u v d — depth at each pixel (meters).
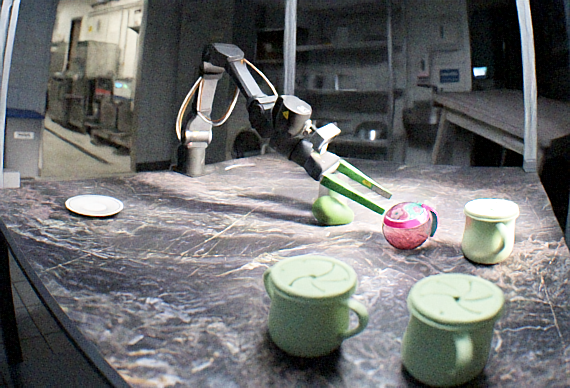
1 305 0.478
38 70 2.654
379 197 0.757
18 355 0.452
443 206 0.643
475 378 0.159
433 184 0.825
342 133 2.612
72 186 0.693
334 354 0.231
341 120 2.688
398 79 2.707
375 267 0.412
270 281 0.275
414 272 0.382
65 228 0.471
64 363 0.495
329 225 0.594
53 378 0.434
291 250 0.487
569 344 0.151
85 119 4.894
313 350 0.223
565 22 2.857
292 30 1.548
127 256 0.420
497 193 0.667
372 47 2.724
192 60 3.641
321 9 2.960
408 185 0.841
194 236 0.525
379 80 2.815
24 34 2.601
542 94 4.576
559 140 1.160
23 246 0.374
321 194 0.680
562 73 3.171
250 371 0.210
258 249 0.489
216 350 0.239
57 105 5.402
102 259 0.396
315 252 0.477
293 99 0.650
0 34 0.635
